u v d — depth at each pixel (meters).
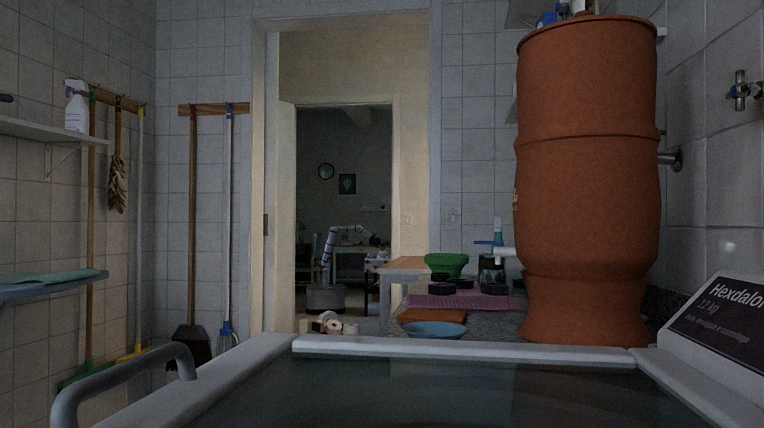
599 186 0.715
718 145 0.770
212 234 2.496
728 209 0.741
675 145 0.922
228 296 2.427
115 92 2.256
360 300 6.656
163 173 2.542
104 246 2.191
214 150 2.500
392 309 4.046
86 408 2.087
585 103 0.728
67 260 1.981
